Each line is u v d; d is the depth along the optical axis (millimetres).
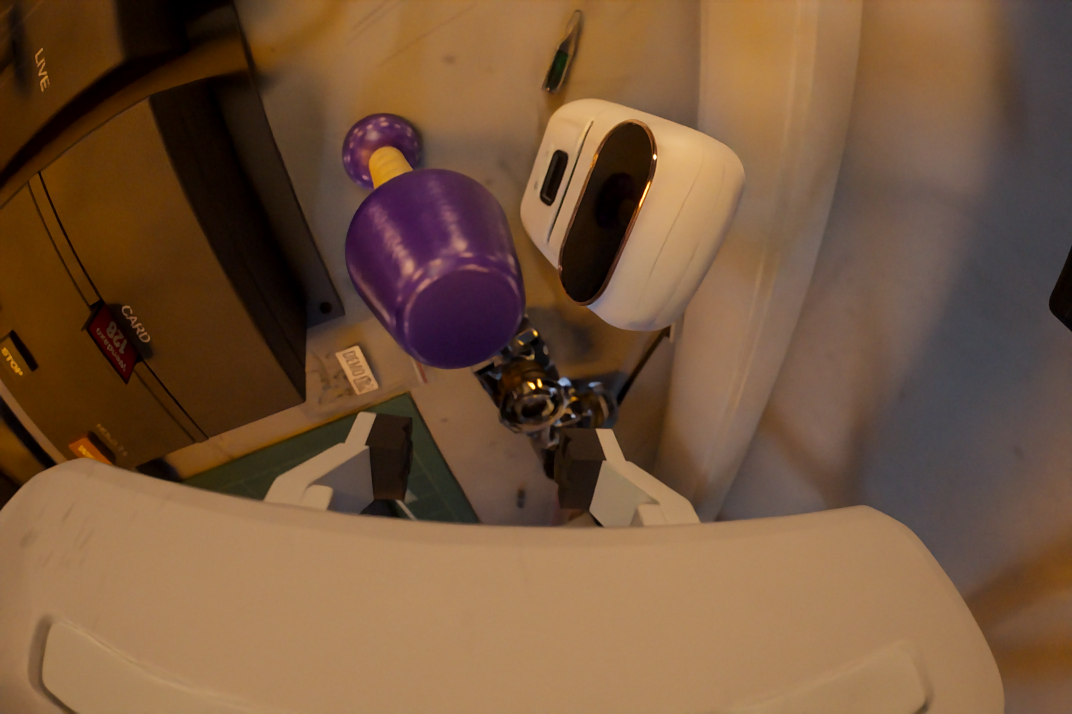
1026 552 150
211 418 167
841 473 328
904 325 236
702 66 243
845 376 300
